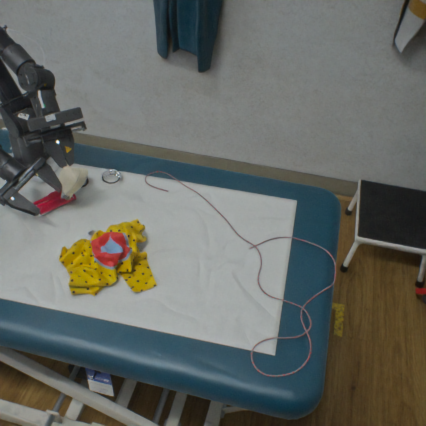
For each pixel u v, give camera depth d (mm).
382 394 1760
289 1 2000
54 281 1158
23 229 1278
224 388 994
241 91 2308
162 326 1078
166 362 1019
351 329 1957
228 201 1384
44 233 1270
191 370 1009
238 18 2095
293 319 1105
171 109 2467
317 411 1707
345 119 2269
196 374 1005
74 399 1590
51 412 1479
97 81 2469
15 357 1439
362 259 2233
